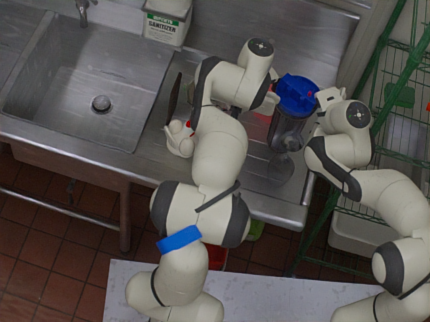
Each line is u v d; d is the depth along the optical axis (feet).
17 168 9.821
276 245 9.848
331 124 5.816
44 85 8.081
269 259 9.718
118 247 9.455
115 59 8.113
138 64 8.090
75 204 9.682
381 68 7.788
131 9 7.823
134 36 7.686
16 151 7.510
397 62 7.631
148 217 9.763
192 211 4.636
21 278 8.980
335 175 5.334
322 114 5.906
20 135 6.746
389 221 4.882
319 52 7.721
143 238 9.585
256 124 7.298
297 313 6.772
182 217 4.645
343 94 6.131
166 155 6.945
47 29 7.553
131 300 5.374
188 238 4.663
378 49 7.327
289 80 6.332
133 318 6.487
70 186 7.845
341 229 9.185
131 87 8.458
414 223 4.728
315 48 7.682
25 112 7.670
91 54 8.140
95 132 8.048
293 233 9.987
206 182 4.673
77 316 8.848
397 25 7.151
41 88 8.000
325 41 7.544
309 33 7.504
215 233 4.665
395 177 5.004
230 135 4.825
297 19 7.368
